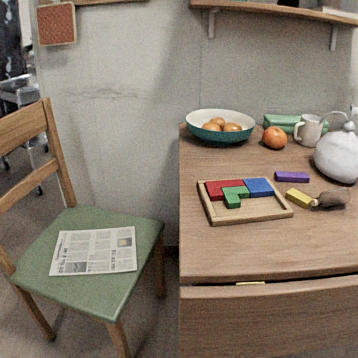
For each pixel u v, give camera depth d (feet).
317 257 1.433
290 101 3.251
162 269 3.504
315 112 3.313
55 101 3.266
